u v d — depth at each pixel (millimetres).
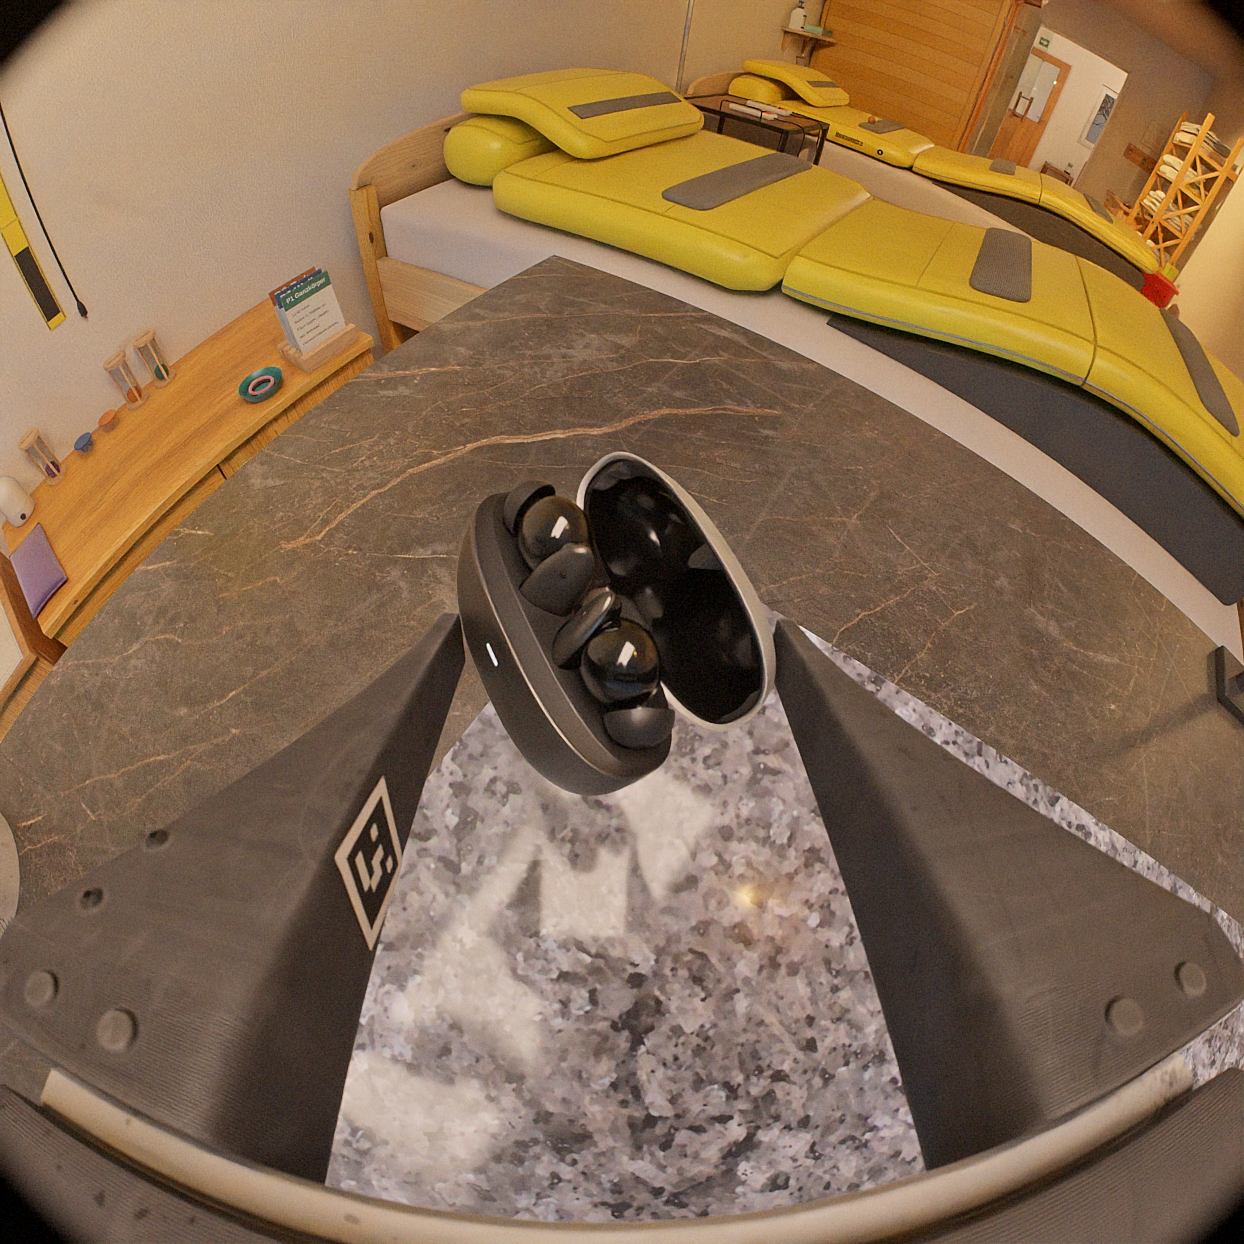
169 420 795
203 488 787
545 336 418
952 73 1829
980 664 311
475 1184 159
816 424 397
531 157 948
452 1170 161
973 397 762
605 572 116
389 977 202
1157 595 366
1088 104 3954
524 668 95
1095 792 275
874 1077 195
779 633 112
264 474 327
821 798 86
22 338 528
